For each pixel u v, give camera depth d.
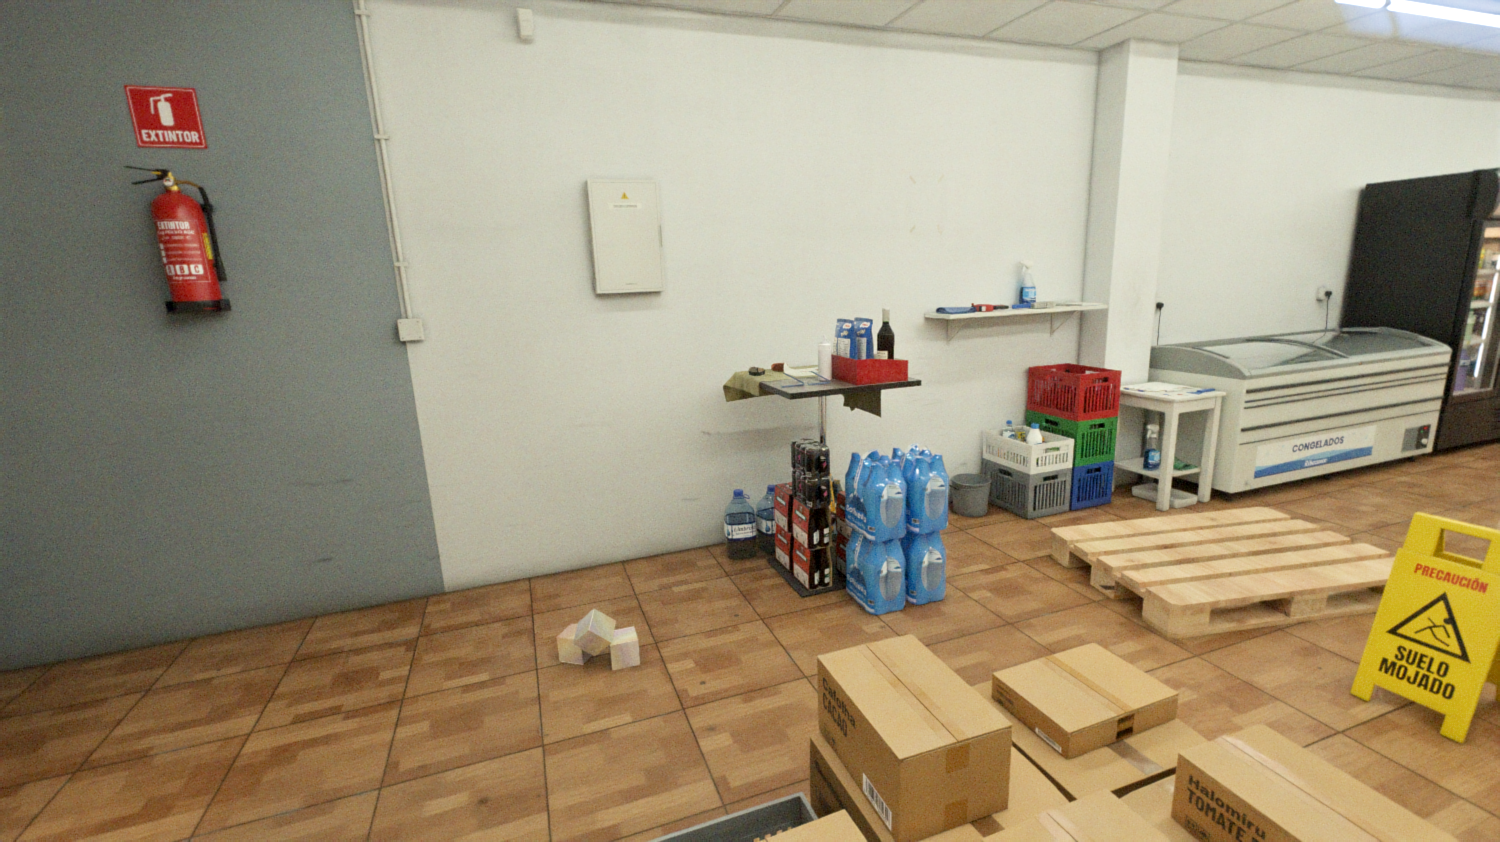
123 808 1.878
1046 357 4.117
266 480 2.787
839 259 3.501
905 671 1.370
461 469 3.049
